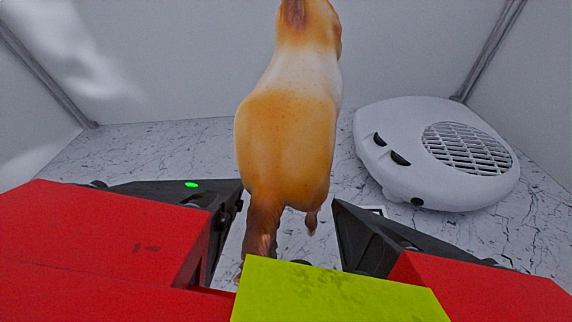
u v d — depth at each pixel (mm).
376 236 71
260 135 90
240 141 97
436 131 365
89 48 488
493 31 471
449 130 360
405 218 362
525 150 439
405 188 322
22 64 492
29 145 496
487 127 384
